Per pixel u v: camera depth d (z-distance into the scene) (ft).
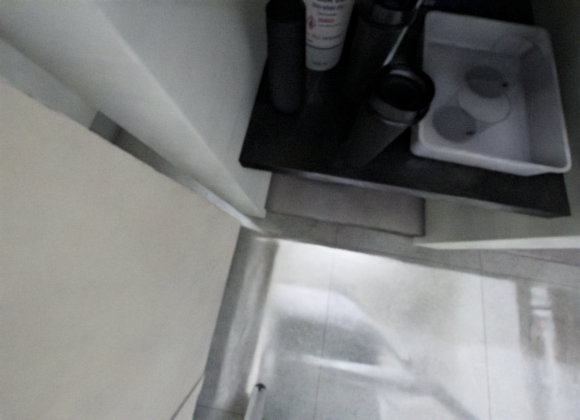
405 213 2.211
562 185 1.077
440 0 1.367
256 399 1.806
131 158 0.627
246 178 1.342
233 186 1.238
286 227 2.396
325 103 1.210
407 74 0.678
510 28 1.204
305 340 2.086
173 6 0.476
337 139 1.145
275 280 2.239
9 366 0.423
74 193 0.486
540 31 1.184
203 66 0.638
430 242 2.054
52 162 0.434
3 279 0.390
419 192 1.089
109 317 0.651
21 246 0.408
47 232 0.447
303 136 1.149
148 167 0.701
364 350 2.064
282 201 2.242
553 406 1.946
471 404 1.948
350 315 2.149
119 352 0.720
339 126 1.168
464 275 2.260
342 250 2.328
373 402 1.949
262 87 1.239
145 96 0.519
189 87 0.587
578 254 2.102
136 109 0.586
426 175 1.089
